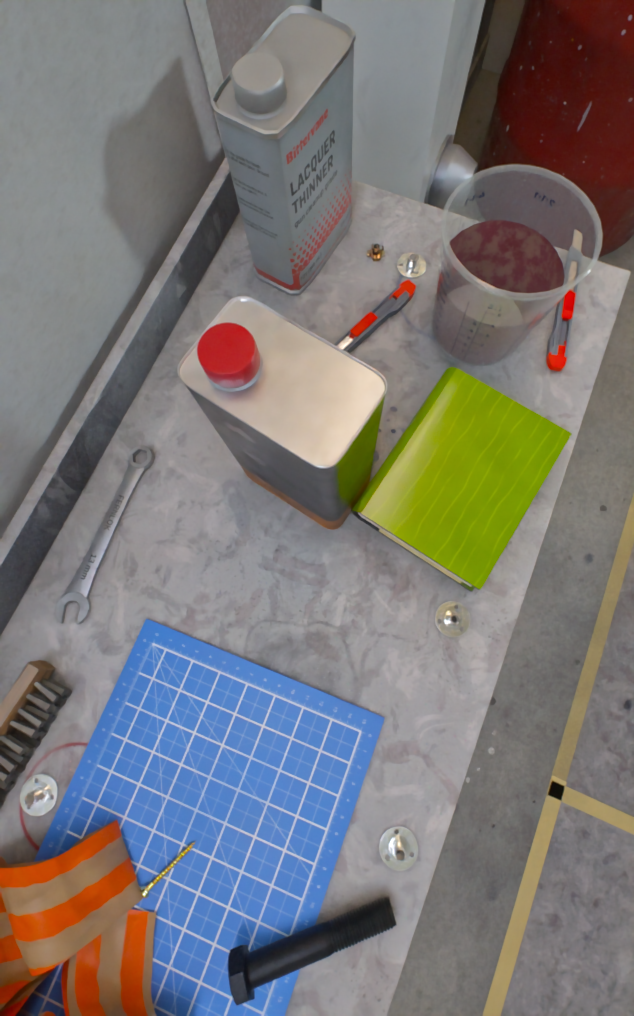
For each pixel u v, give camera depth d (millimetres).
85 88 336
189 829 390
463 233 436
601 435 1414
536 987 1101
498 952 1119
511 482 426
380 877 382
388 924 359
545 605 1302
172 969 367
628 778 1199
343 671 419
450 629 424
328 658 422
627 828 1173
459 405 444
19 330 361
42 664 414
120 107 369
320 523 445
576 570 1323
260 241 455
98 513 456
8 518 424
